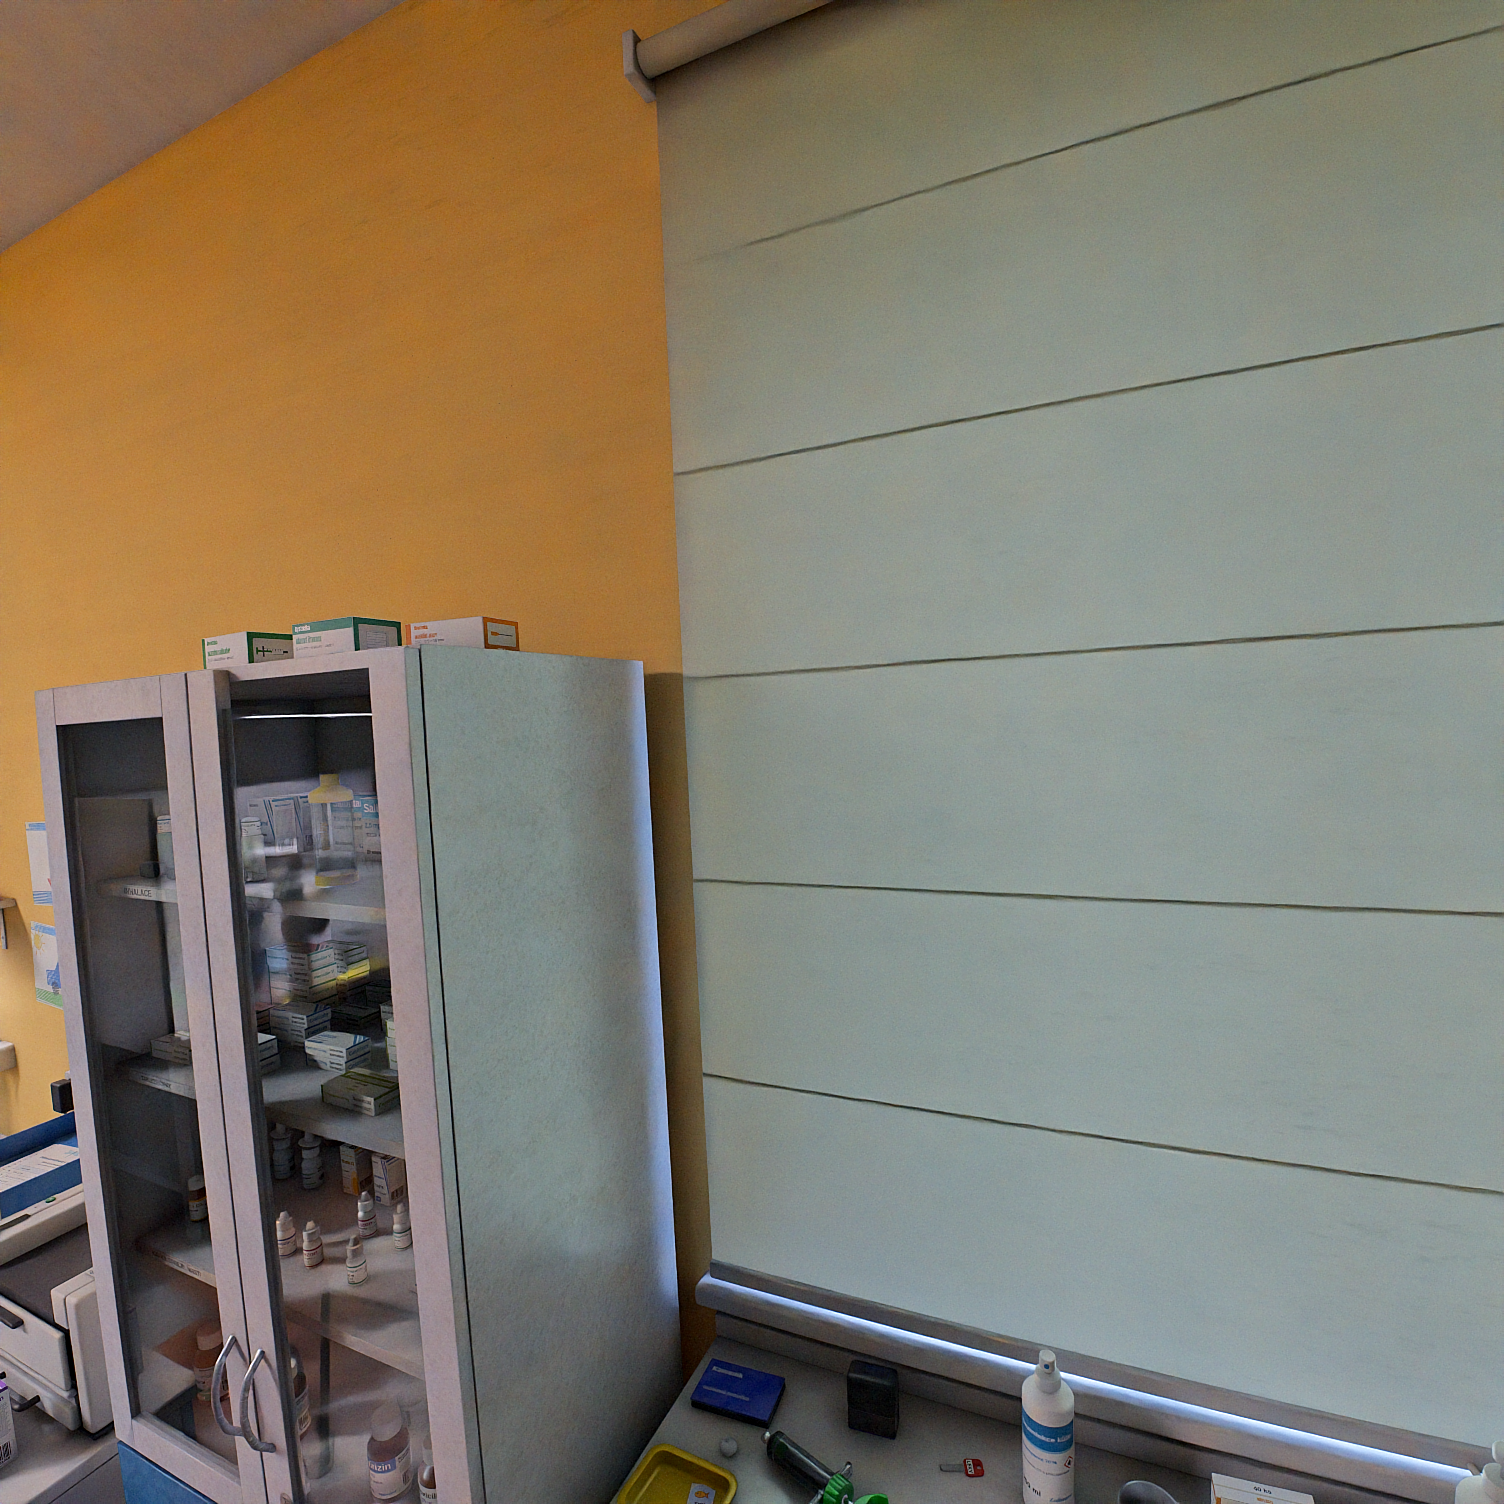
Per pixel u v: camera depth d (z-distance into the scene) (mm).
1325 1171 820
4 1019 2051
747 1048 1101
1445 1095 774
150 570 1646
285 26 1301
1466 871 758
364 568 1378
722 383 1061
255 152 1442
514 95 1190
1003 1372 956
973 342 924
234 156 1467
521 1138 861
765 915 1077
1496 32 707
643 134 1102
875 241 964
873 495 984
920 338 949
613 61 1115
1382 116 749
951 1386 1009
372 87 1311
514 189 1199
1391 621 773
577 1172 948
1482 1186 764
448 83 1242
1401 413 759
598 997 998
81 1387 1123
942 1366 986
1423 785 769
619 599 1163
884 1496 867
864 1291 1048
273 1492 921
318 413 1405
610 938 1025
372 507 1362
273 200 1427
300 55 1363
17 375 1838
